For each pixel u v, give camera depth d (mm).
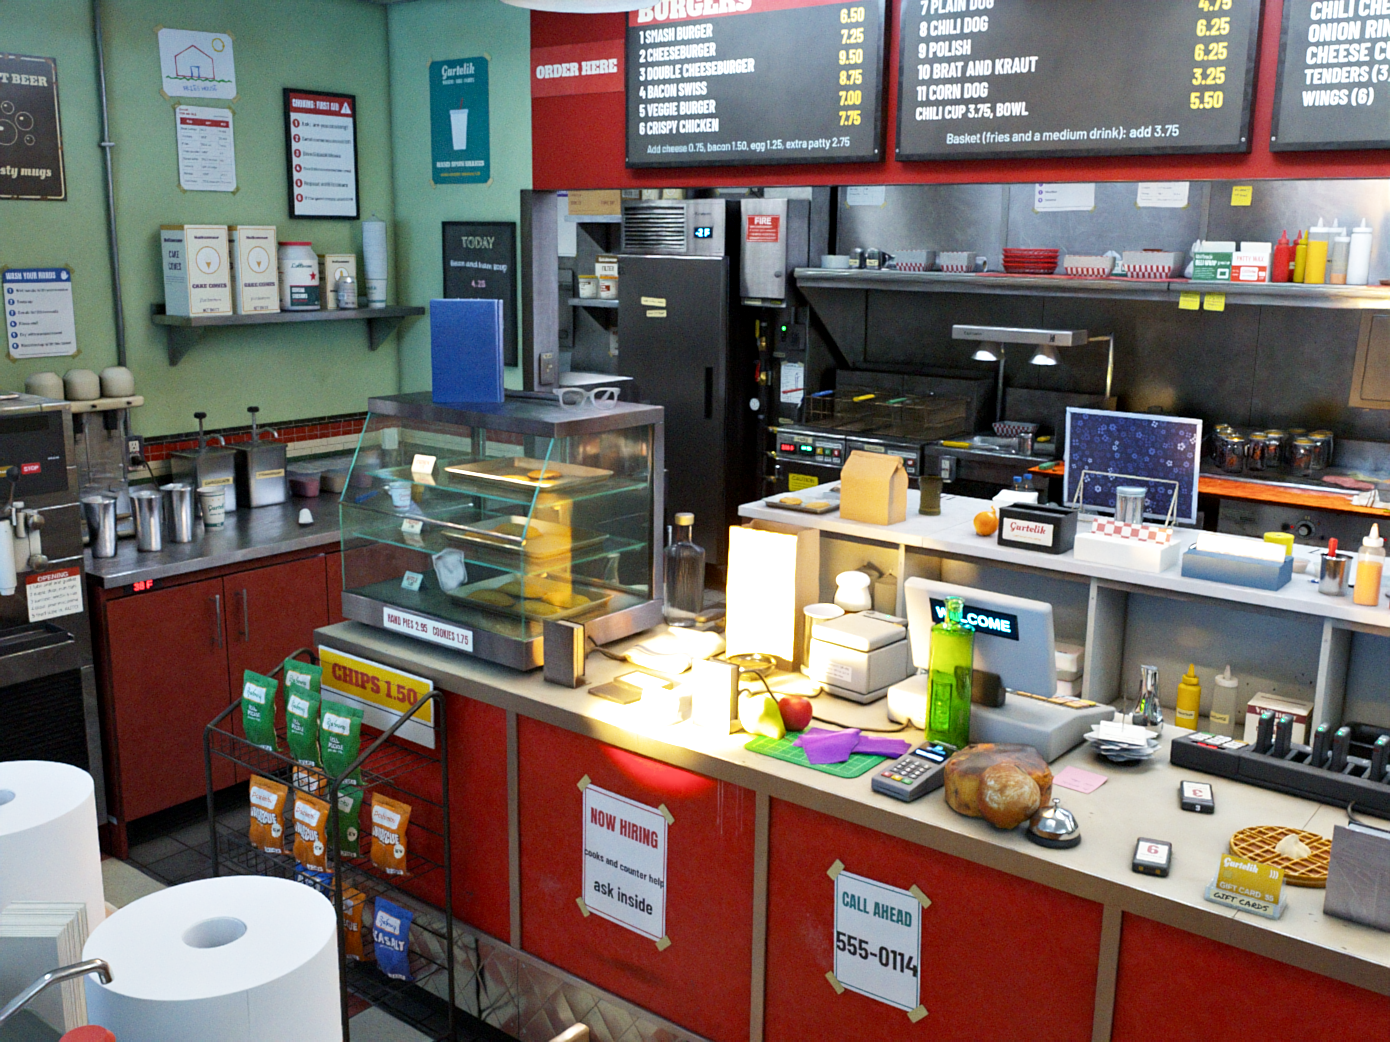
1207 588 3493
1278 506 5191
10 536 3469
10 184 4095
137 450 4505
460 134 4953
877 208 6570
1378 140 3030
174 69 4461
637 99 4353
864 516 4195
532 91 4691
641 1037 2688
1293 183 5367
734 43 4082
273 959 1345
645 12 4276
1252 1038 1890
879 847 2246
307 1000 1350
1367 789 2177
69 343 4309
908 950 2240
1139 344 6159
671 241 6823
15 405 3533
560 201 8276
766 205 6492
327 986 1386
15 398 3677
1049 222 6032
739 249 6714
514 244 4855
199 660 4028
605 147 4527
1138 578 3606
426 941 3097
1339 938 1797
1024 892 2085
